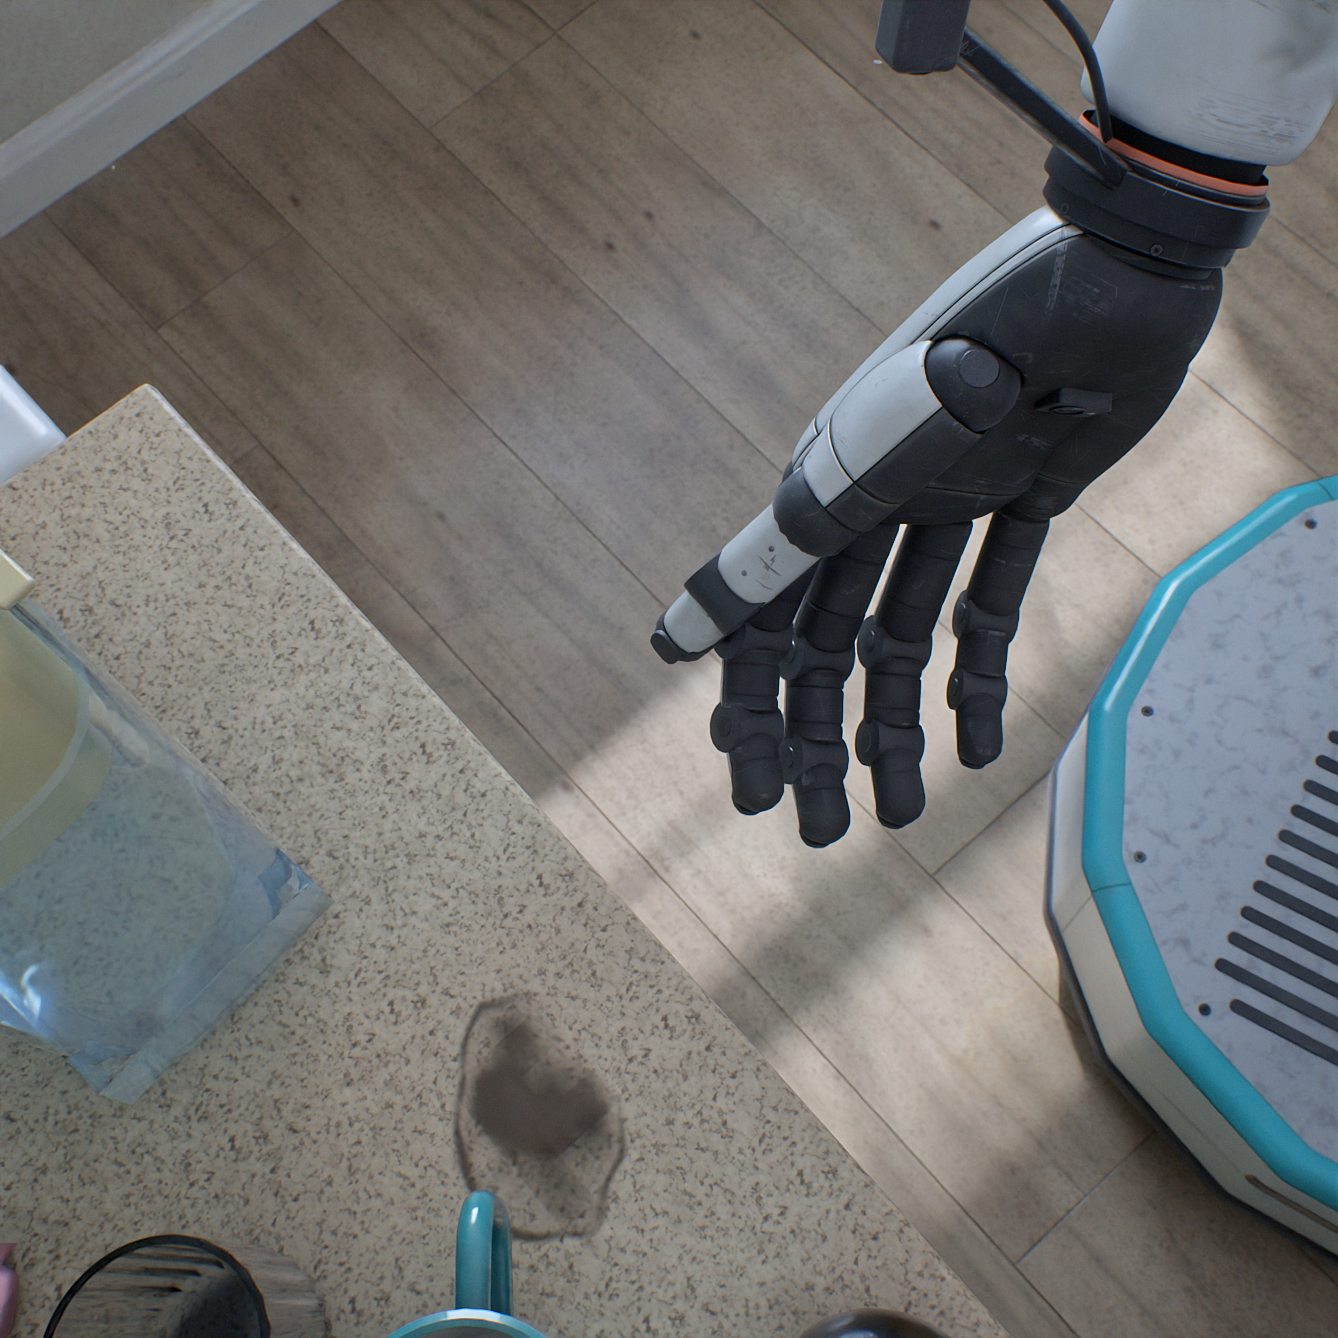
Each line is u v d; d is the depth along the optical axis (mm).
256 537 726
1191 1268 1456
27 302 1850
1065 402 571
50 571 726
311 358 1808
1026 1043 1524
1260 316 1758
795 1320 609
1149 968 1282
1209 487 1697
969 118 1861
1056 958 1548
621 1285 616
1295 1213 1320
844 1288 611
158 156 1905
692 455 1743
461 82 1917
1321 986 1270
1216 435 1716
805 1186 623
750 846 1599
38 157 1835
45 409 1804
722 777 1623
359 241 1854
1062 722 1623
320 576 718
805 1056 1530
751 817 1608
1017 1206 1479
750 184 1850
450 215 1859
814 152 1859
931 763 1616
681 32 1922
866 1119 1509
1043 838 1586
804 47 1906
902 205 1830
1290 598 1375
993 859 1582
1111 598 1663
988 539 663
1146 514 1691
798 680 670
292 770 689
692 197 1849
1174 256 526
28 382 1816
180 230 1871
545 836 673
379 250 1849
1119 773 1334
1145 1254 1461
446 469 1754
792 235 1826
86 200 1890
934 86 1878
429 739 690
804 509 582
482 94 1910
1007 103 487
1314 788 1320
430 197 1868
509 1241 593
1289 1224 1365
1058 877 1446
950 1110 1508
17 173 1832
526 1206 626
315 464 1765
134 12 1802
